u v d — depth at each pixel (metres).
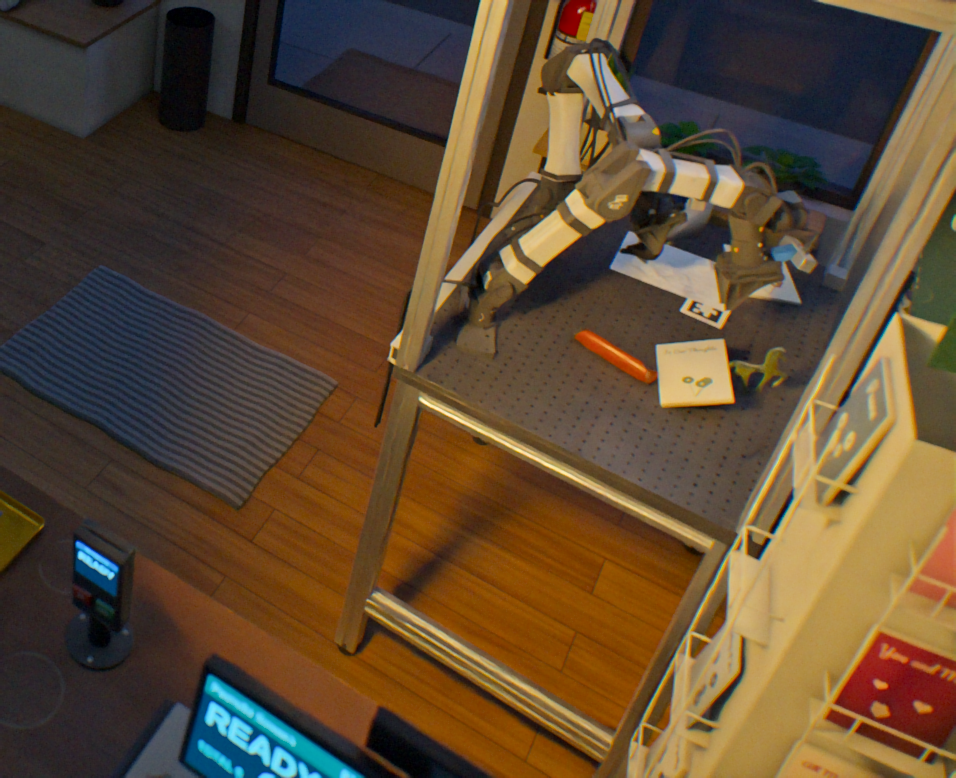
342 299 3.672
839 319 3.482
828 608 1.367
